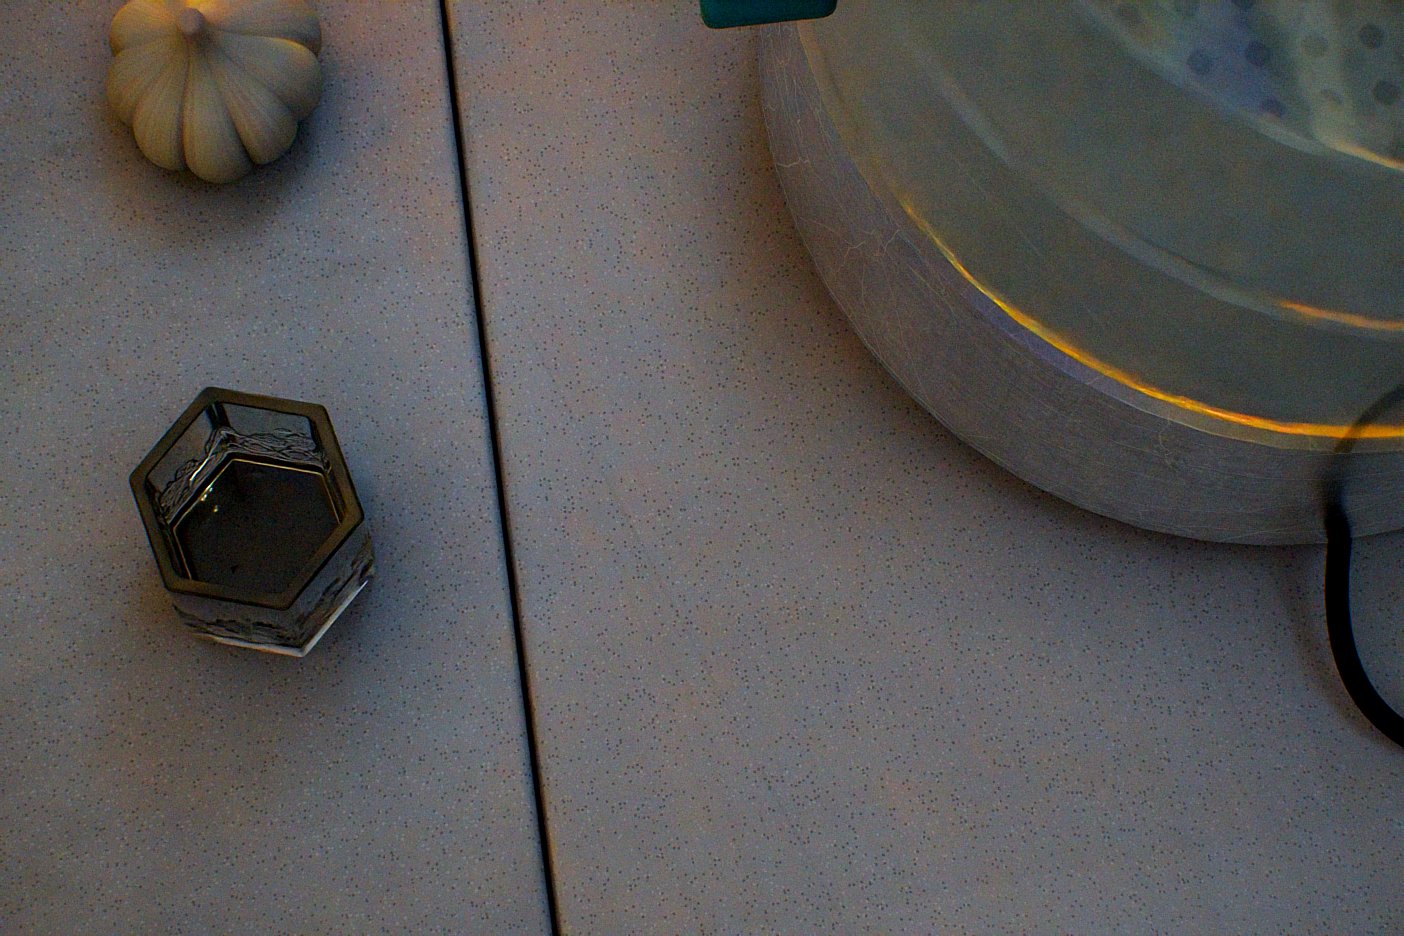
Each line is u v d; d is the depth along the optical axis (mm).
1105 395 749
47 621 842
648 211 874
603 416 860
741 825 837
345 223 870
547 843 837
